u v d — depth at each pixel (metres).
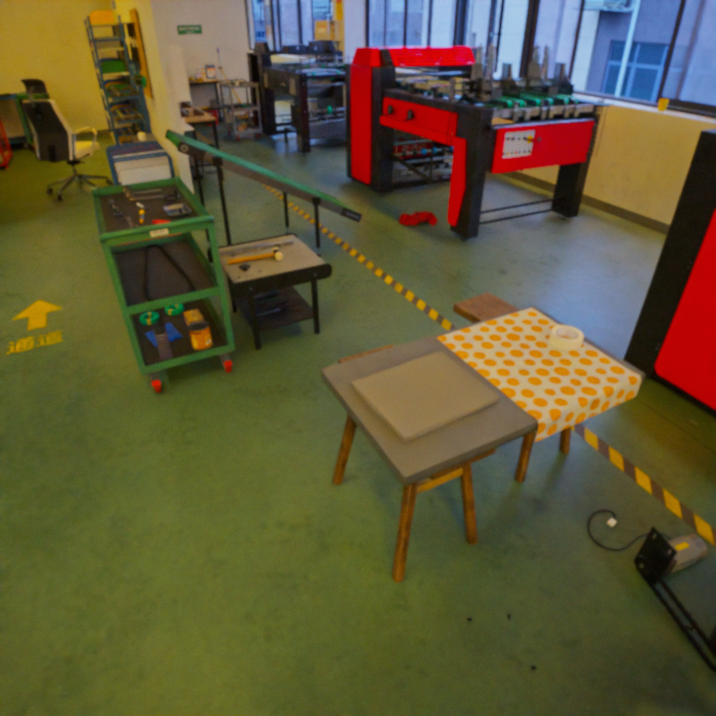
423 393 1.554
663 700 1.368
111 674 1.444
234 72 9.220
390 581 1.710
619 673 1.438
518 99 4.061
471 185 3.960
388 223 4.675
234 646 1.523
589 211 5.001
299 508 1.972
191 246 2.991
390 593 1.673
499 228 4.568
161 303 2.355
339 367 1.704
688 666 1.443
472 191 3.973
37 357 2.858
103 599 1.644
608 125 4.685
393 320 3.185
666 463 2.147
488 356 1.754
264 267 2.795
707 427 2.334
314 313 2.963
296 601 1.650
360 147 5.337
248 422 2.392
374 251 4.117
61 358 2.848
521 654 1.496
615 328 3.098
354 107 5.215
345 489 2.051
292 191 3.674
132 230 2.061
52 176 6.374
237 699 1.396
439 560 1.776
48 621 1.574
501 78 4.017
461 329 1.906
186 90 4.758
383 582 1.707
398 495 2.024
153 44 4.575
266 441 2.285
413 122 4.399
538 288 3.555
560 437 2.184
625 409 2.453
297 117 6.762
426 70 7.251
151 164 5.130
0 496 2.004
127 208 2.530
